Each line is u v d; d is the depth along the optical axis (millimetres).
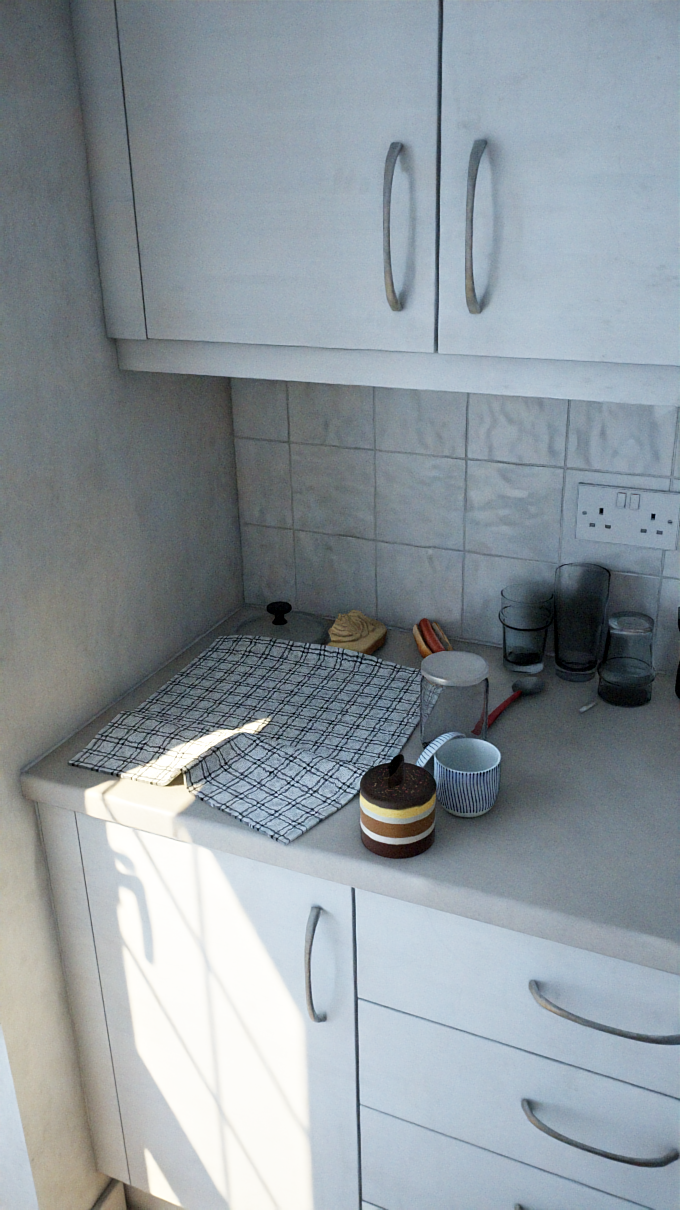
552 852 1149
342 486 1651
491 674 1550
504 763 1320
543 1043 1153
